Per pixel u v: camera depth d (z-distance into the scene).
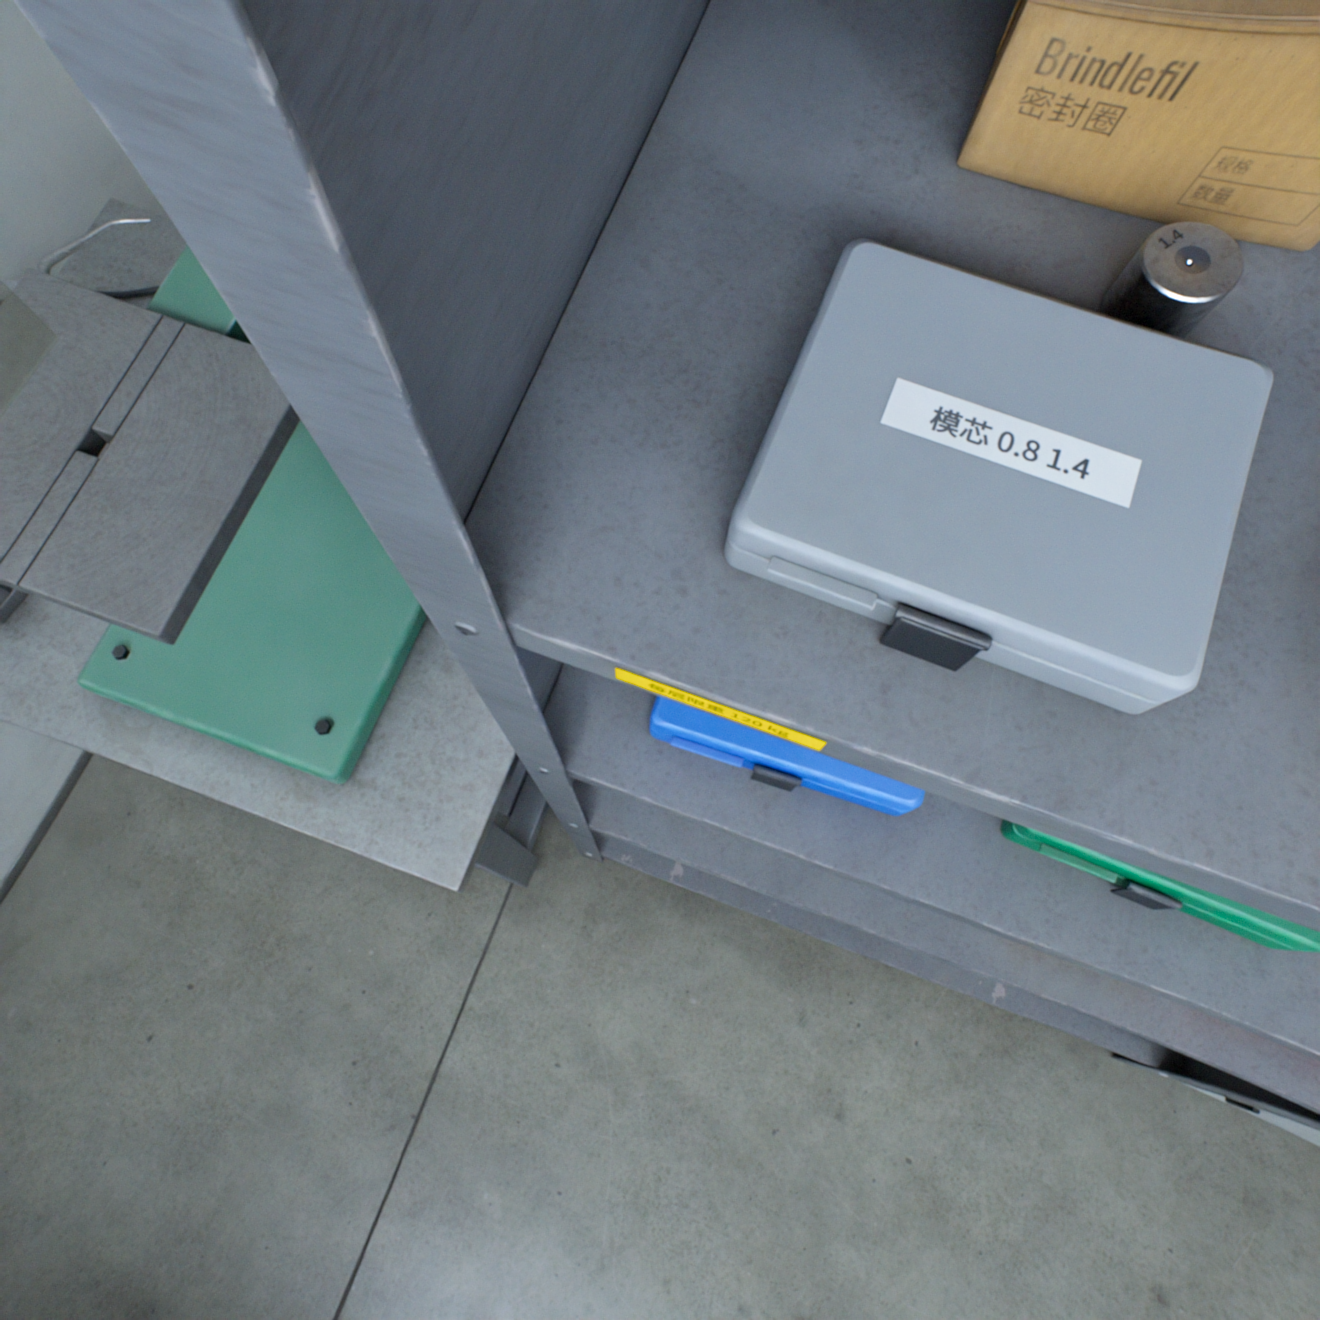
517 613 0.368
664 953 1.463
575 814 0.933
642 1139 1.380
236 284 0.188
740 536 0.344
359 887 1.490
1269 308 0.418
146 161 0.161
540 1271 1.327
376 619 0.837
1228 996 0.647
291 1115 1.385
